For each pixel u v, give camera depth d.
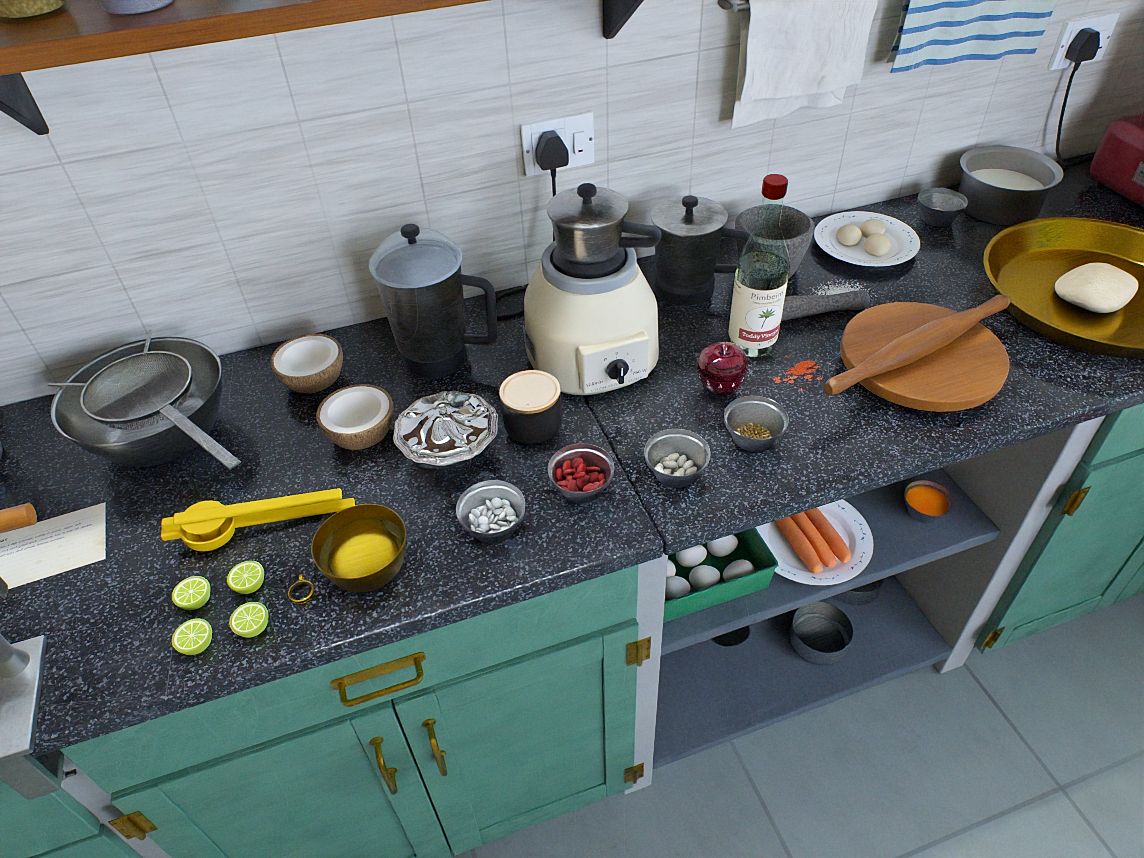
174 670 0.903
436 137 1.191
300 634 0.930
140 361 1.200
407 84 1.128
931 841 1.546
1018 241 1.400
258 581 0.960
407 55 1.103
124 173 1.081
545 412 1.083
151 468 1.127
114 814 1.066
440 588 0.968
